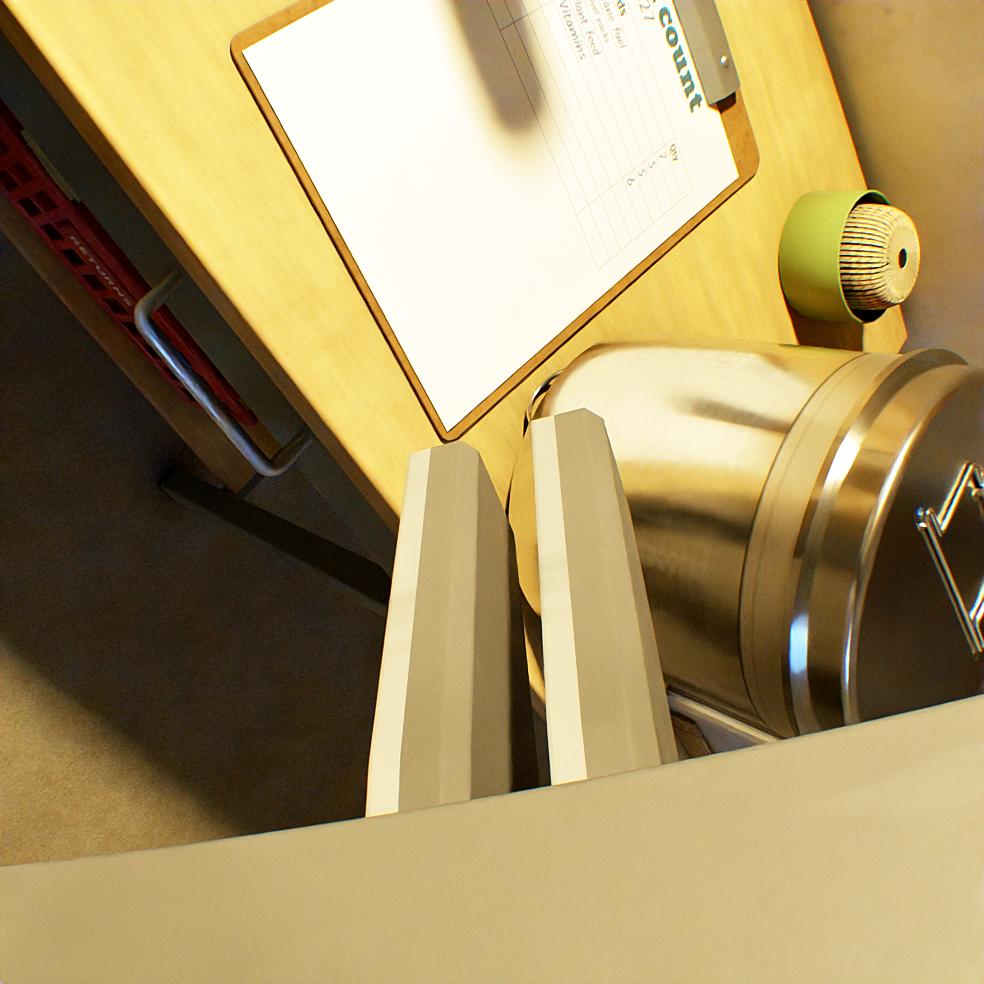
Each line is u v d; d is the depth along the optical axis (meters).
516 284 0.488
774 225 0.626
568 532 0.097
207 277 0.393
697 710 1.957
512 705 0.102
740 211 0.599
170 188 0.367
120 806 1.327
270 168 0.392
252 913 0.061
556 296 0.507
